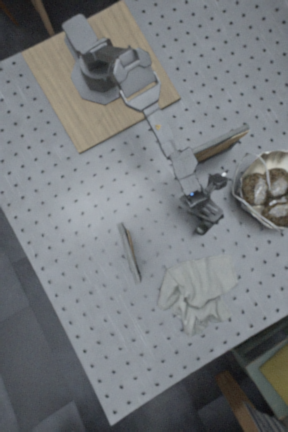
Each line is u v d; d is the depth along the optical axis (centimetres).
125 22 108.2
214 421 174.0
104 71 97.0
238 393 150.2
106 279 97.6
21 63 107.3
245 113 105.4
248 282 97.8
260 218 99.0
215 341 95.3
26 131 104.1
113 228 99.8
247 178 97.7
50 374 176.6
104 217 100.3
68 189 102.5
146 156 103.2
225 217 100.6
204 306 94.3
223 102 105.9
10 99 105.6
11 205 100.7
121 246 99.0
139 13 110.1
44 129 104.2
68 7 207.2
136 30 107.8
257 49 108.5
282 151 96.5
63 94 104.6
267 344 179.4
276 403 130.5
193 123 104.9
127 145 103.7
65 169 102.4
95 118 103.5
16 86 106.2
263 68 107.6
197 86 106.7
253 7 110.4
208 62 107.8
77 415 173.9
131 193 101.5
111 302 96.7
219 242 99.4
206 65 107.7
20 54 107.7
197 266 98.0
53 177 102.0
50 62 106.1
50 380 176.2
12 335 179.3
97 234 99.5
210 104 105.8
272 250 99.2
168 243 99.3
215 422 173.9
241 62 107.9
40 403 174.7
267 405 175.3
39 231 99.6
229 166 102.9
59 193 101.3
